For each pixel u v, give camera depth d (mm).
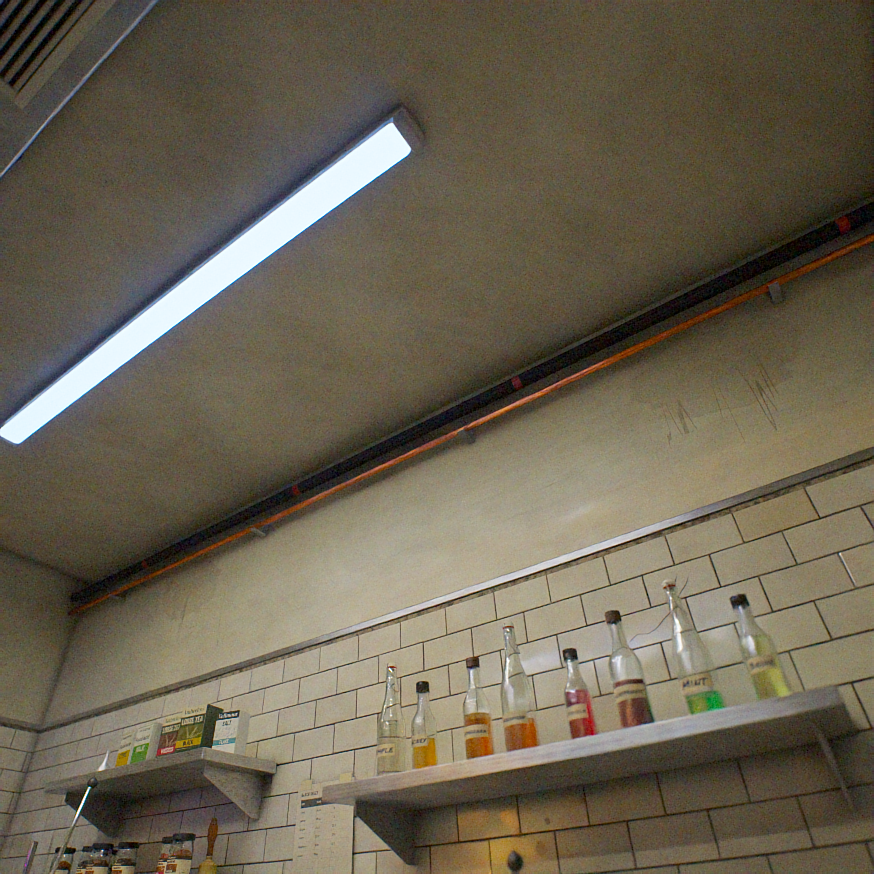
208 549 2400
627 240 1598
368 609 1785
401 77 1265
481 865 1216
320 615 1891
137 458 2229
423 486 1929
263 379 1942
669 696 1184
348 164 1342
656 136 1382
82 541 2675
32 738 2488
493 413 1844
